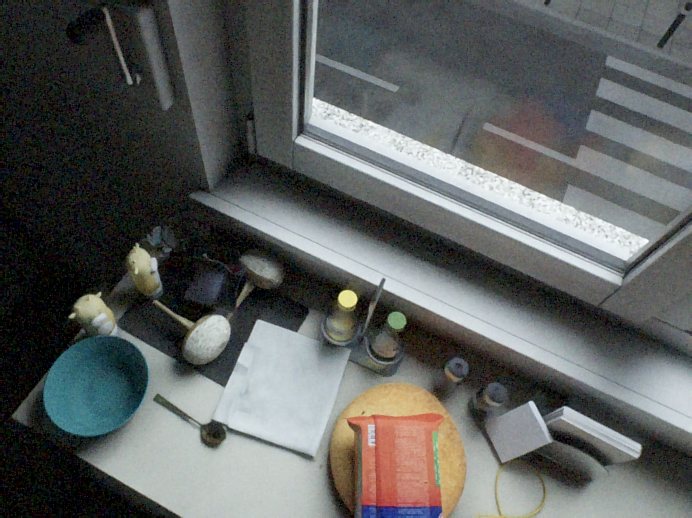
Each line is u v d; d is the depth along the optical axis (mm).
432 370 884
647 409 752
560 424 753
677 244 613
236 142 882
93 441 779
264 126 794
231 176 895
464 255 857
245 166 908
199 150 781
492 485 799
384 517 669
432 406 807
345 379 863
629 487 815
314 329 902
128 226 1186
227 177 893
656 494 813
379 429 720
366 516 666
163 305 896
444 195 766
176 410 808
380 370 873
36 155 1098
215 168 851
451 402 859
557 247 740
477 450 824
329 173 815
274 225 853
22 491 1520
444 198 766
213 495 758
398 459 707
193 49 647
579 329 808
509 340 788
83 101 822
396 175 778
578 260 731
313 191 894
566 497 799
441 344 909
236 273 853
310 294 935
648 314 736
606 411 856
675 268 643
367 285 829
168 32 602
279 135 795
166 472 767
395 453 709
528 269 780
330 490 776
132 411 786
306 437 802
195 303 847
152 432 794
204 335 807
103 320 777
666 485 821
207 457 783
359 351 886
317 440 798
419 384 870
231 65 748
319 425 811
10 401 1643
